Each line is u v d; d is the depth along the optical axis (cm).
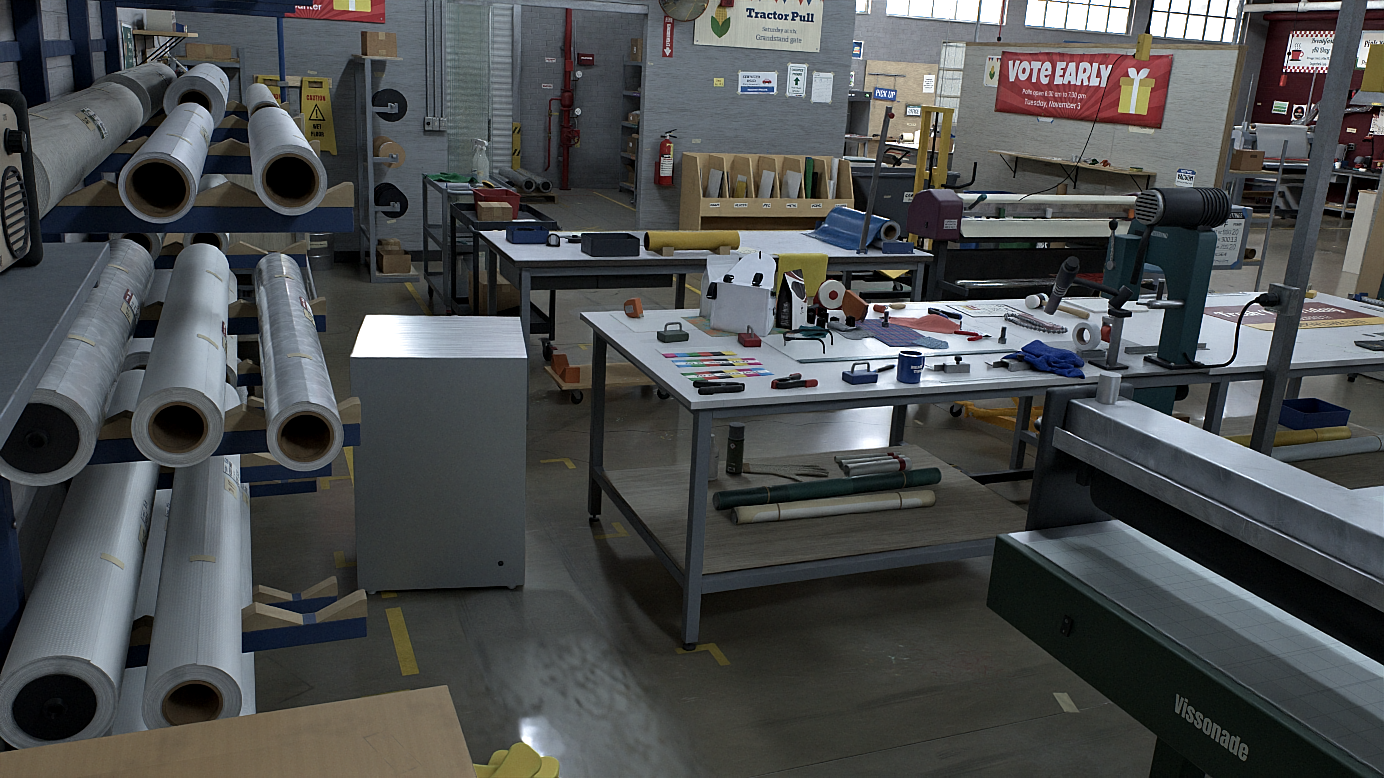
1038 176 1071.5
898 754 309.5
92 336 197.8
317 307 283.2
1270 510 184.9
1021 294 723.3
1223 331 468.9
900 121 1746.6
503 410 370.2
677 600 390.7
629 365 638.3
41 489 243.2
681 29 1007.5
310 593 305.0
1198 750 182.8
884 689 341.8
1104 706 339.4
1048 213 677.0
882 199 1131.0
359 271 921.1
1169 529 206.6
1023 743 318.0
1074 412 228.2
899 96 1733.3
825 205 1056.1
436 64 937.2
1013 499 503.5
